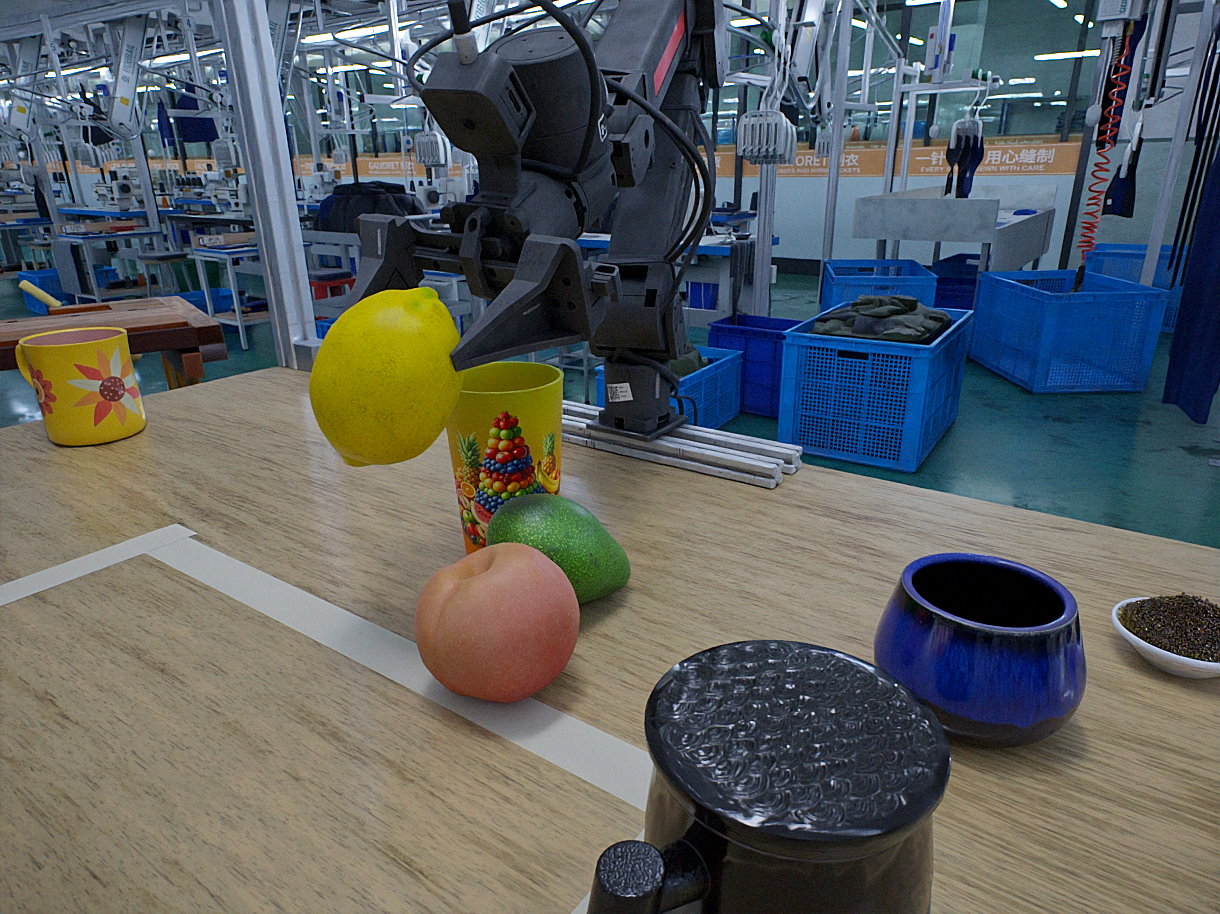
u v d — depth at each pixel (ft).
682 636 1.505
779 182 26.660
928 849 0.738
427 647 1.246
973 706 1.142
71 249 20.751
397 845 1.061
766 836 0.658
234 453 2.496
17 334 5.836
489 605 1.199
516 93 1.396
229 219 20.288
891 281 15.015
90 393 2.524
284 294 3.371
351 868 1.029
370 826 1.092
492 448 1.628
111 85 24.251
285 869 1.030
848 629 1.519
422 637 1.251
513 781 1.164
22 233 47.132
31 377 2.527
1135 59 20.410
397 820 1.101
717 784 0.698
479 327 1.322
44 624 1.589
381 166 37.425
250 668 1.436
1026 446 11.101
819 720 0.770
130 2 20.671
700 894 0.710
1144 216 21.225
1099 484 9.814
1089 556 1.777
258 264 22.569
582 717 1.293
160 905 0.987
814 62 18.461
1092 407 12.701
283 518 2.035
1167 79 20.171
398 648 1.484
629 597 1.641
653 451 2.361
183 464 2.412
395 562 1.802
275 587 1.705
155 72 16.891
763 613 1.576
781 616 1.565
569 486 2.200
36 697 1.374
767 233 12.864
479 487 1.674
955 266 19.056
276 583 1.721
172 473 2.344
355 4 20.702
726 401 12.117
